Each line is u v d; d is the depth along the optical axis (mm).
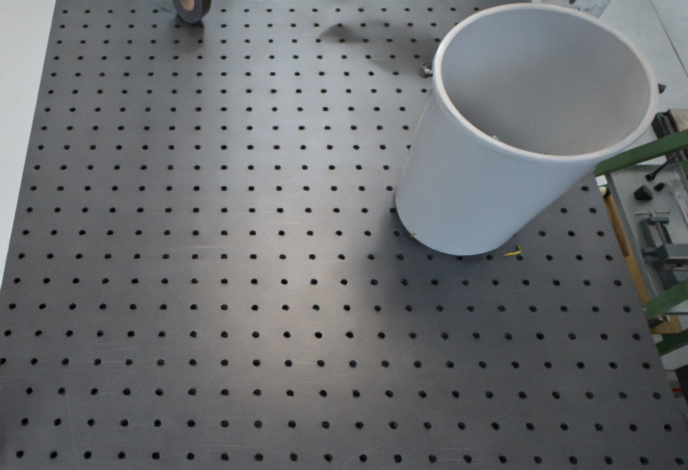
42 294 779
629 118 603
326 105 922
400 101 923
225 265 794
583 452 673
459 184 652
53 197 851
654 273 1450
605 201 1791
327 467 671
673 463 666
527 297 764
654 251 1458
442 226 737
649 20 2330
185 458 678
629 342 733
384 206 833
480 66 707
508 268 784
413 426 690
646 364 724
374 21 1007
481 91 743
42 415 704
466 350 732
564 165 557
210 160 876
